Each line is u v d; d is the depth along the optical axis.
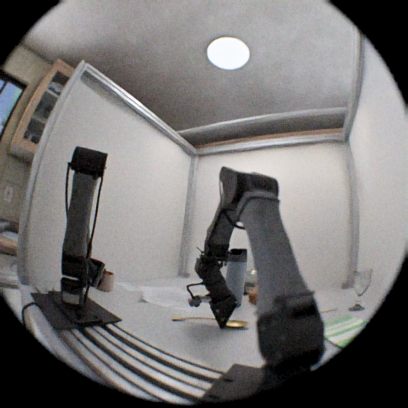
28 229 0.495
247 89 1.546
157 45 1.174
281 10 0.757
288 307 0.164
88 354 0.192
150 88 1.656
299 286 0.187
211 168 1.476
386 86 0.339
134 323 0.439
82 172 0.408
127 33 1.049
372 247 0.571
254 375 0.183
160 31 1.048
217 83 1.530
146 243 1.073
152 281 1.022
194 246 1.351
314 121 1.768
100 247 0.808
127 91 1.699
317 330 0.137
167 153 1.297
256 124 2.040
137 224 1.029
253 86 1.497
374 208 0.595
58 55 1.141
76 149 0.407
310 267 0.928
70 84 0.650
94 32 0.996
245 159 1.358
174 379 0.186
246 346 0.351
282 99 1.577
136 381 0.159
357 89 0.593
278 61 1.177
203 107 1.881
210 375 0.197
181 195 1.408
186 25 0.995
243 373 0.193
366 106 0.566
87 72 0.727
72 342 0.209
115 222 0.903
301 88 1.382
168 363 0.233
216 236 0.481
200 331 0.446
